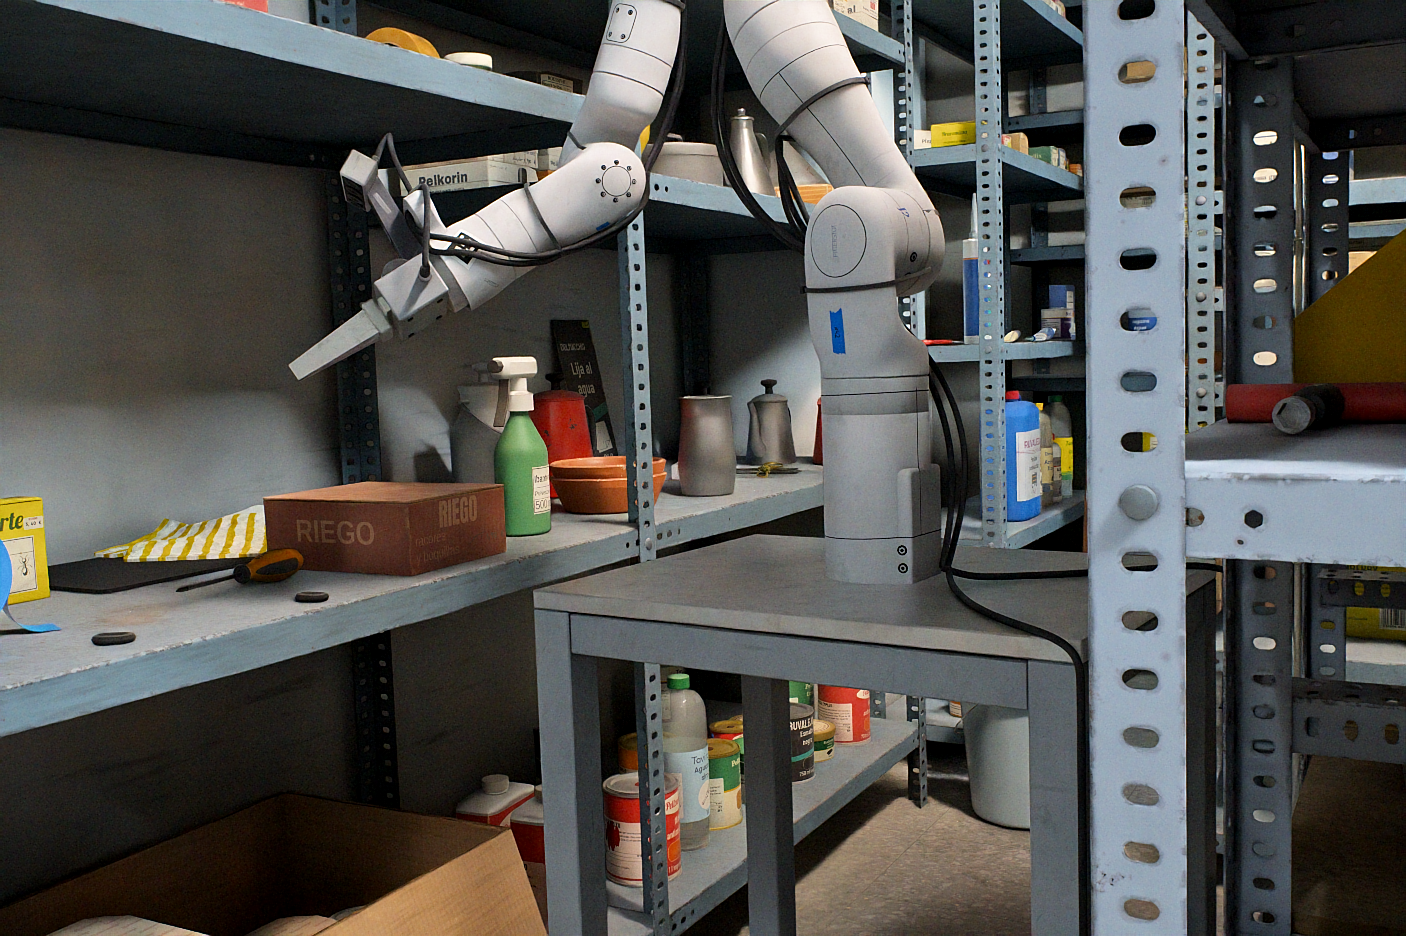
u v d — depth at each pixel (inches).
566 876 45.70
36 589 51.96
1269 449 25.46
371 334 47.35
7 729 37.86
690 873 76.14
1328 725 36.92
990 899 86.48
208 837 64.92
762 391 109.65
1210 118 82.30
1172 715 22.12
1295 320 37.80
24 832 60.48
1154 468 21.90
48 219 61.15
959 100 160.64
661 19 48.54
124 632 43.52
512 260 48.04
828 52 45.68
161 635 44.31
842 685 39.13
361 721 77.97
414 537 54.79
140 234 65.45
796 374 108.05
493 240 47.85
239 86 57.71
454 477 76.63
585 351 98.03
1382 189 78.25
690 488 80.50
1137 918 22.72
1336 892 39.31
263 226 72.22
